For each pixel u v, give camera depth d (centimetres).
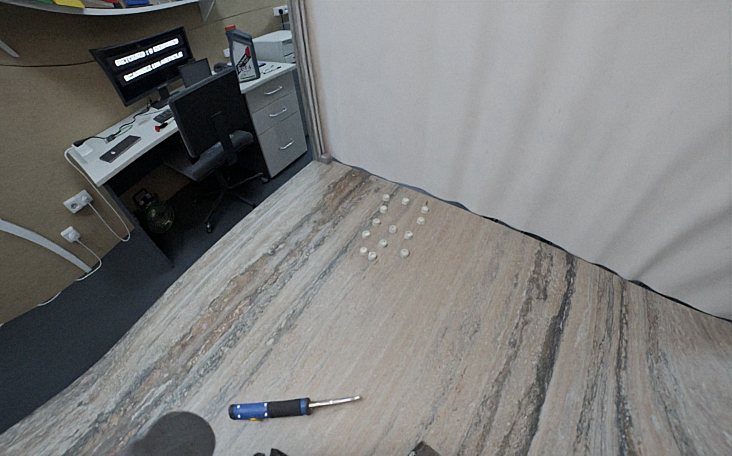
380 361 48.7
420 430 40.2
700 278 45.8
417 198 77.8
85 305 128.1
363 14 52.8
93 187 134.9
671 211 41.9
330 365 48.3
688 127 33.0
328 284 59.9
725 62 28.5
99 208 142.5
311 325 53.6
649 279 53.9
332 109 77.1
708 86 30.0
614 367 43.3
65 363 106.1
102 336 116.1
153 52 123.2
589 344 47.4
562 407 40.0
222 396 43.4
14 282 117.8
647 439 35.2
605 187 48.5
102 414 38.8
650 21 29.2
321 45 64.3
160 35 121.7
